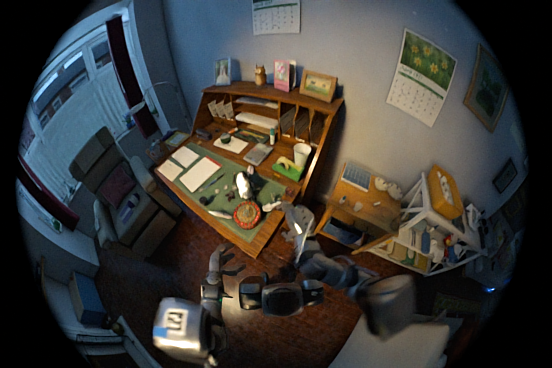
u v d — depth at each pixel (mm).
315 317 799
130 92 990
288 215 394
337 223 1163
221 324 226
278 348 642
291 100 603
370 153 797
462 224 333
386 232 637
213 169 726
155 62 857
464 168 352
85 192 865
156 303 774
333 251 1131
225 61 723
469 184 349
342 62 520
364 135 744
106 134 691
